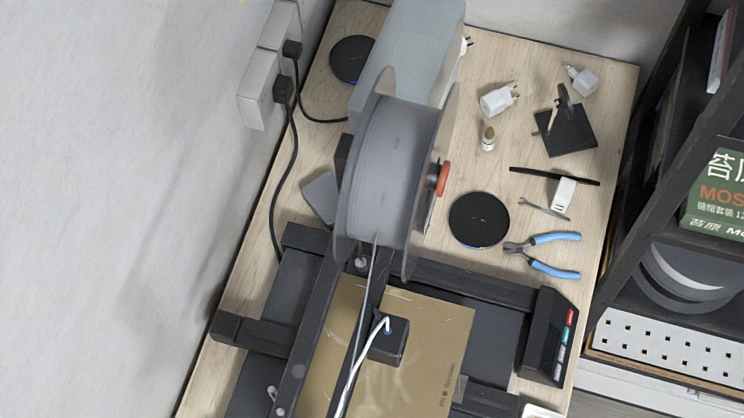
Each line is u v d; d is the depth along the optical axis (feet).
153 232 3.611
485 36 5.258
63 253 2.896
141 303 3.686
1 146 2.389
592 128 4.994
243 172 4.608
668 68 4.928
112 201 3.157
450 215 4.771
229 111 4.141
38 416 3.027
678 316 4.949
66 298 3.002
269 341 4.313
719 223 3.943
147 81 3.181
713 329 4.915
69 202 2.846
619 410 6.761
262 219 4.805
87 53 2.710
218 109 3.987
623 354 5.872
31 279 2.736
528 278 4.640
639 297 4.998
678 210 4.139
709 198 3.977
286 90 4.324
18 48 2.348
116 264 3.334
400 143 2.653
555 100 4.657
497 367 4.300
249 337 4.323
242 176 4.609
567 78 5.130
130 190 3.283
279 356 4.284
